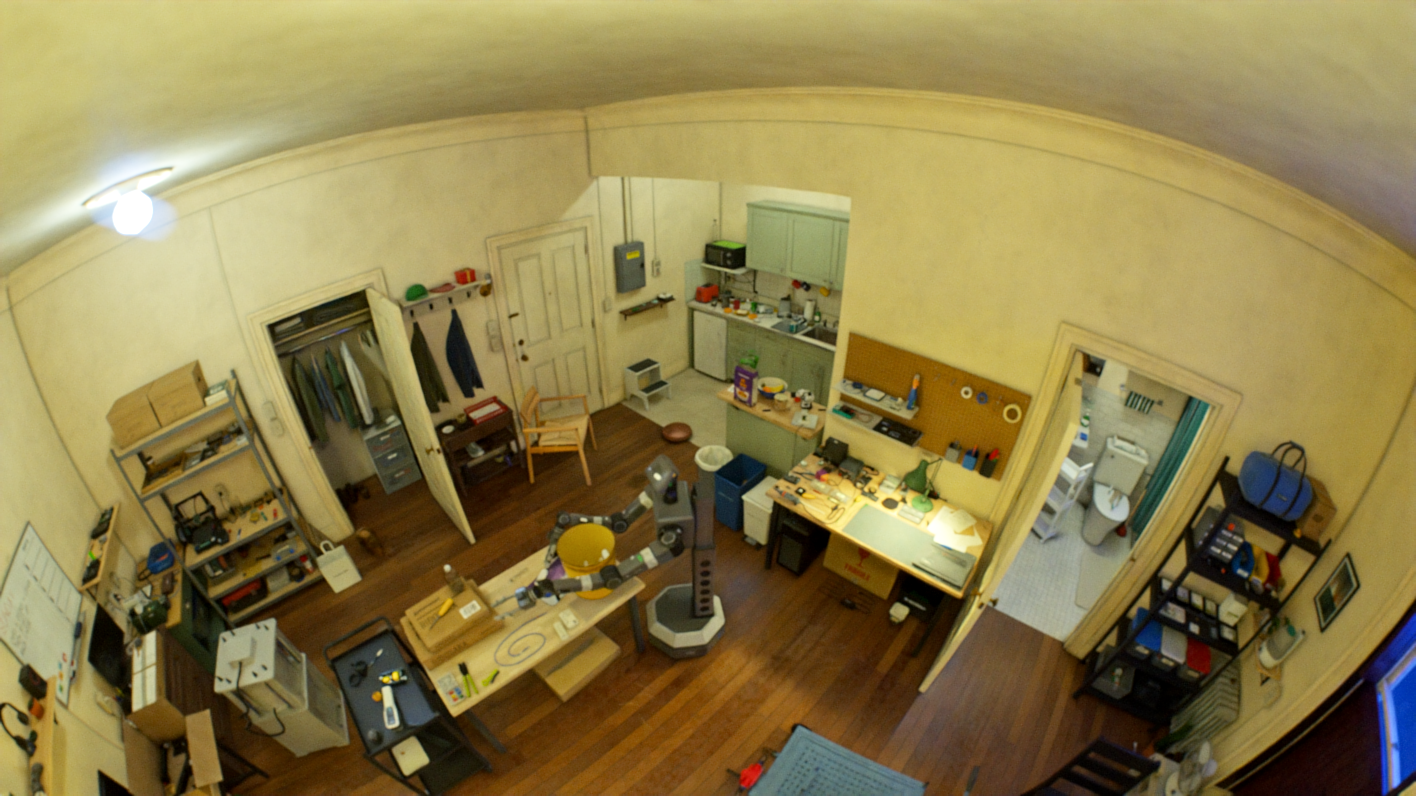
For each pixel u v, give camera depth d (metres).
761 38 1.219
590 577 2.094
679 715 2.435
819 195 4.702
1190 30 0.328
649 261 5.189
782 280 5.475
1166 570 1.801
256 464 2.785
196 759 1.000
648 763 2.162
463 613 2.072
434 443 3.100
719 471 3.721
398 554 3.447
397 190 3.036
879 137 2.344
